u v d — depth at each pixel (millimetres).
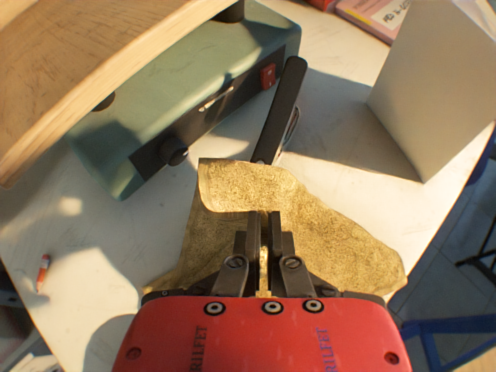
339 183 321
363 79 385
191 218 275
